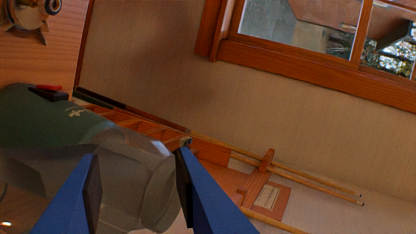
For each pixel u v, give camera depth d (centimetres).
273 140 152.8
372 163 139.4
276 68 146.0
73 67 61.2
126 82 173.6
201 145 122.6
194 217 10.6
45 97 44.8
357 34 140.9
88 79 181.4
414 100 128.2
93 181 11.3
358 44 141.4
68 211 8.5
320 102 143.7
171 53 163.2
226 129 159.4
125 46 171.0
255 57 148.3
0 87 46.2
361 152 140.5
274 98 150.1
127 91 174.1
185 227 78.0
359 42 141.1
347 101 139.8
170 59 163.8
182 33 160.0
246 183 106.5
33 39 49.7
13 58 47.0
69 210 8.5
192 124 164.6
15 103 43.0
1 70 45.4
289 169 129.3
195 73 160.6
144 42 167.2
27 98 44.0
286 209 100.9
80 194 9.7
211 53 152.1
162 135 127.2
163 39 163.6
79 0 56.8
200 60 158.9
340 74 137.4
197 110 162.8
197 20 156.7
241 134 157.3
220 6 150.4
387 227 101.6
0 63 44.9
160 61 165.7
